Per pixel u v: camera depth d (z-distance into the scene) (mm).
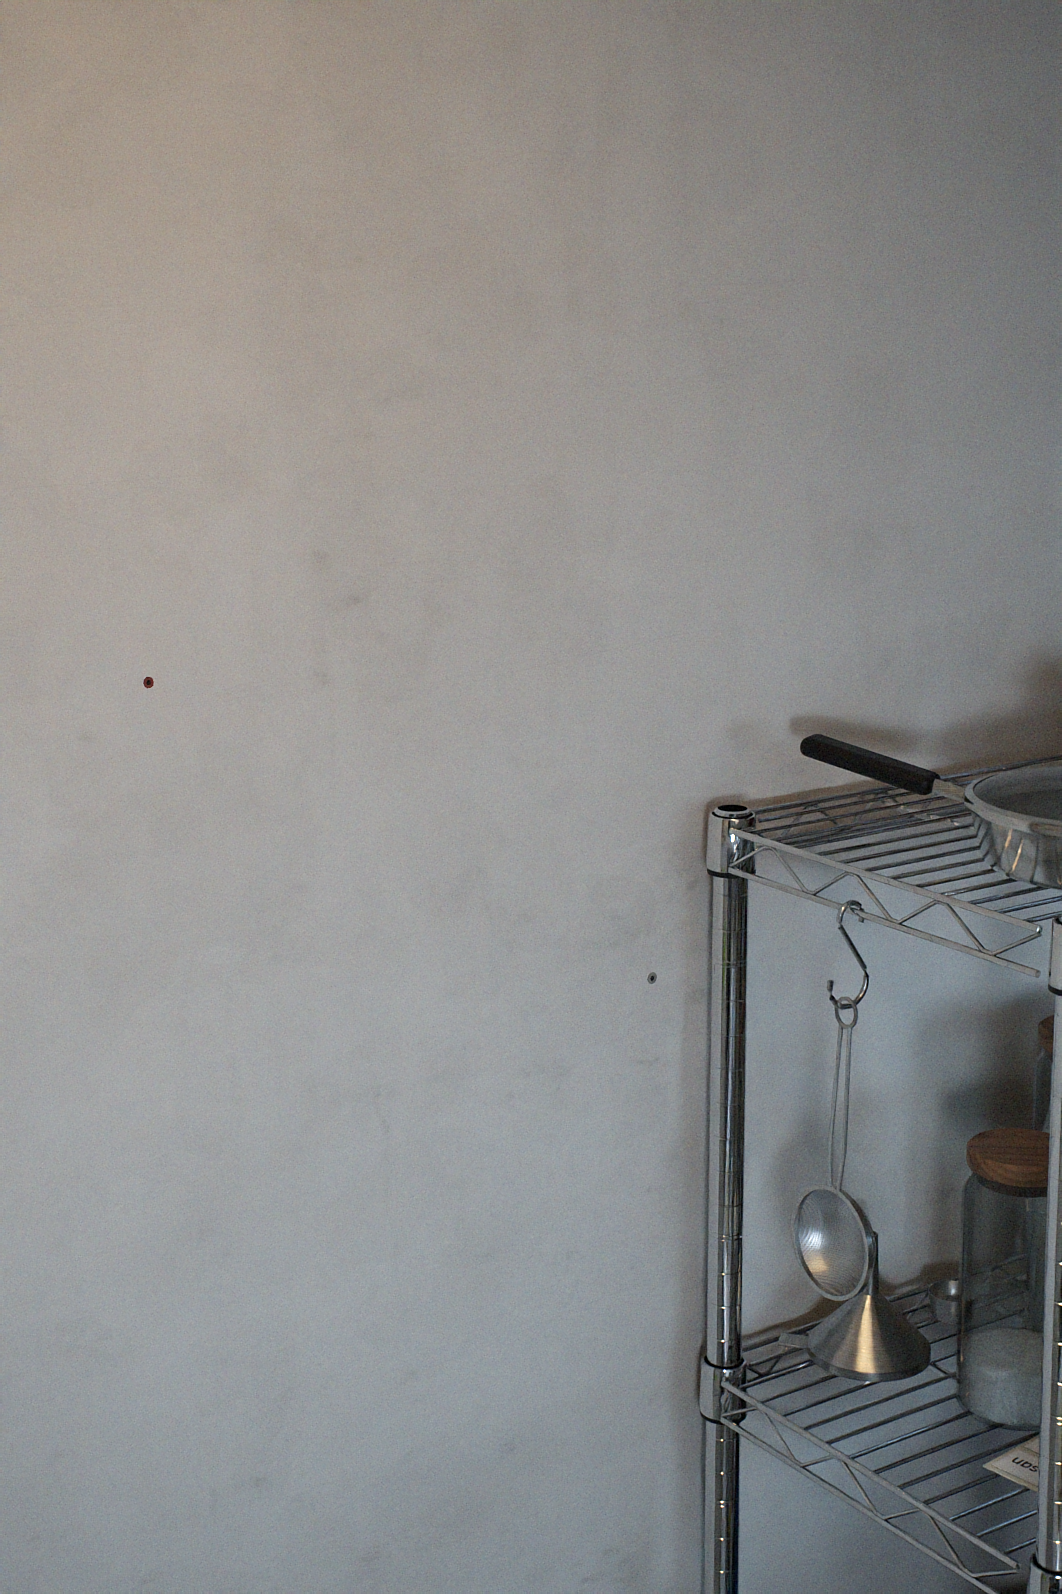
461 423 1576
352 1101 1624
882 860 1868
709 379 1686
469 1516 1748
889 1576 2017
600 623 1671
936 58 1751
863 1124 1908
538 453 1615
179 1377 1586
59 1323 1528
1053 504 1903
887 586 1818
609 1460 1816
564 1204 1747
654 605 1695
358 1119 1630
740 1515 1906
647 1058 1767
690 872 1759
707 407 1690
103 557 1450
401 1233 1668
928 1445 2017
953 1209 1985
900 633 1835
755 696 1764
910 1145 1943
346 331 1516
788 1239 1883
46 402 1412
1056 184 1841
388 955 1619
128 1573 1592
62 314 1408
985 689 1898
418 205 1529
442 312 1553
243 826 1537
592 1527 1819
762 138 1675
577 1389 1786
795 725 1791
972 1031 1960
